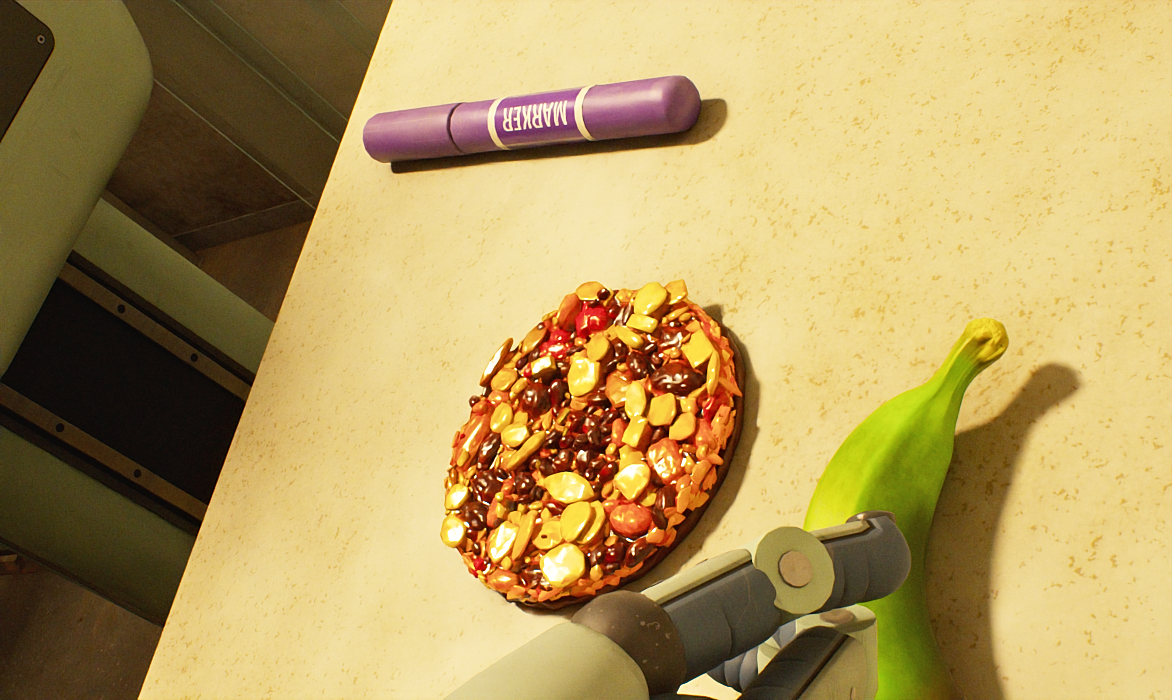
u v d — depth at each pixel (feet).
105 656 6.764
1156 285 1.099
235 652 1.505
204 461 3.304
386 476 1.505
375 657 1.384
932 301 1.213
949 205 1.253
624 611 0.754
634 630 0.748
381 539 1.461
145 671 6.536
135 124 2.511
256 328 3.416
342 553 1.485
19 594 7.447
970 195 1.245
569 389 1.366
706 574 0.782
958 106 1.303
